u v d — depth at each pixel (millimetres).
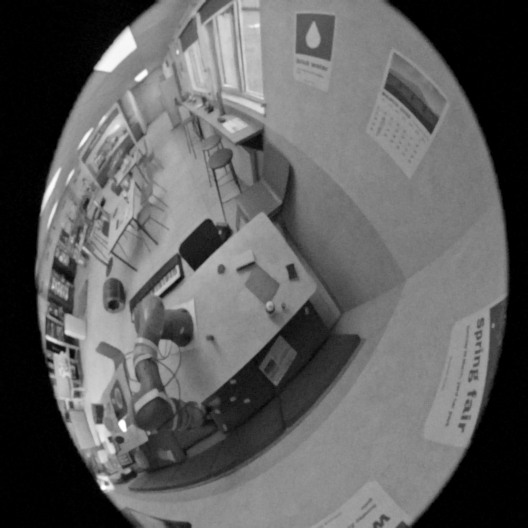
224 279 1037
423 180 337
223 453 673
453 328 161
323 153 808
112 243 1224
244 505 252
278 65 577
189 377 833
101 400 572
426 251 456
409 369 282
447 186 222
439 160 213
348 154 657
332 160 781
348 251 1089
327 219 1135
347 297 1405
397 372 329
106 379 1222
